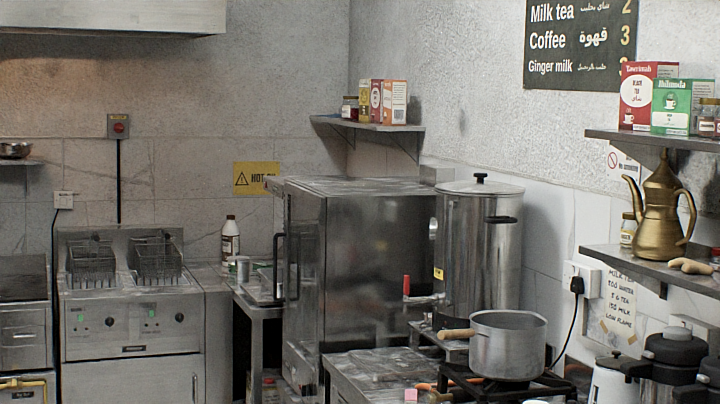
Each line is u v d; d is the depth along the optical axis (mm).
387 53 4358
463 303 2976
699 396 1960
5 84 4386
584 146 2819
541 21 3032
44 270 4480
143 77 4579
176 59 4617
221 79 4699
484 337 2592
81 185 4552
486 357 2593
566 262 2852
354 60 4805
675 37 2410
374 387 2842
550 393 2564
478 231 2936
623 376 2349
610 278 2704
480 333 2549
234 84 4723
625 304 2638
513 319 2760
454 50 3668
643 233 2277
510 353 2565
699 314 2346
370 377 2913
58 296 4049
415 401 2554
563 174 2934
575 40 2845
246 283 4150
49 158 4489
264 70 4762
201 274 4460
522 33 3159
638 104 2341
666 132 2223
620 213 2653
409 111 4120
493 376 2586
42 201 4504
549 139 3009
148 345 4057
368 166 4640
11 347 3878
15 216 4474
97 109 4530
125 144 4592
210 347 4145
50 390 3956
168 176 4678
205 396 4168
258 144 4801
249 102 4759
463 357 3166
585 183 2818
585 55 2796
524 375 2578
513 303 3016
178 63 4623
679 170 2407
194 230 4754
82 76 4489
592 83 2764
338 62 4879
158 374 4066
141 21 3720
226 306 4144
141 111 4596
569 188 2903
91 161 4552
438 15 3805
